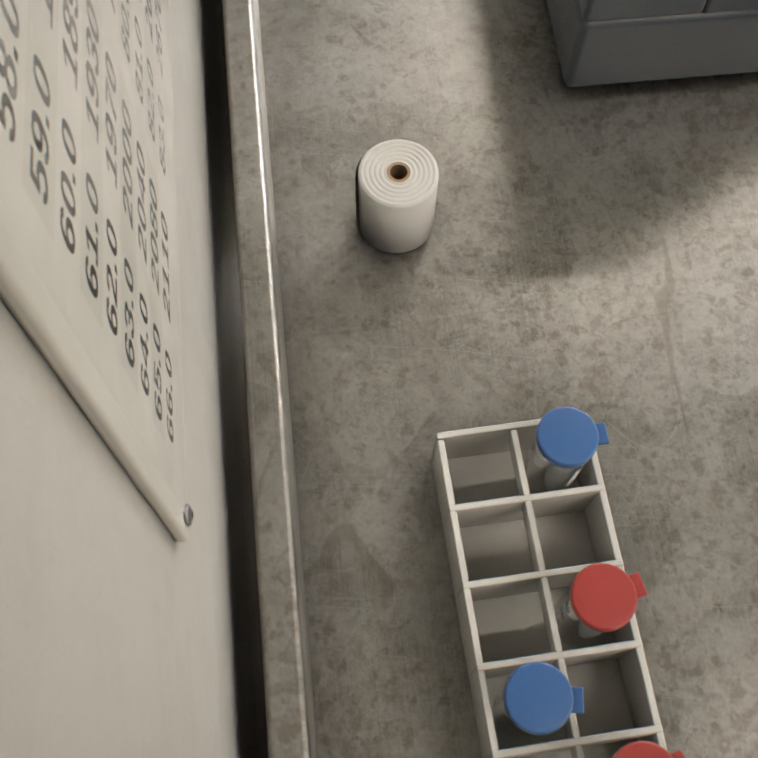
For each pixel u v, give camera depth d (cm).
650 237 67.0
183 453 36.4
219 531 49.6
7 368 18.9
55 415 21.9
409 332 64.1
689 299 65.3
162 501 31.6
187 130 52.1
